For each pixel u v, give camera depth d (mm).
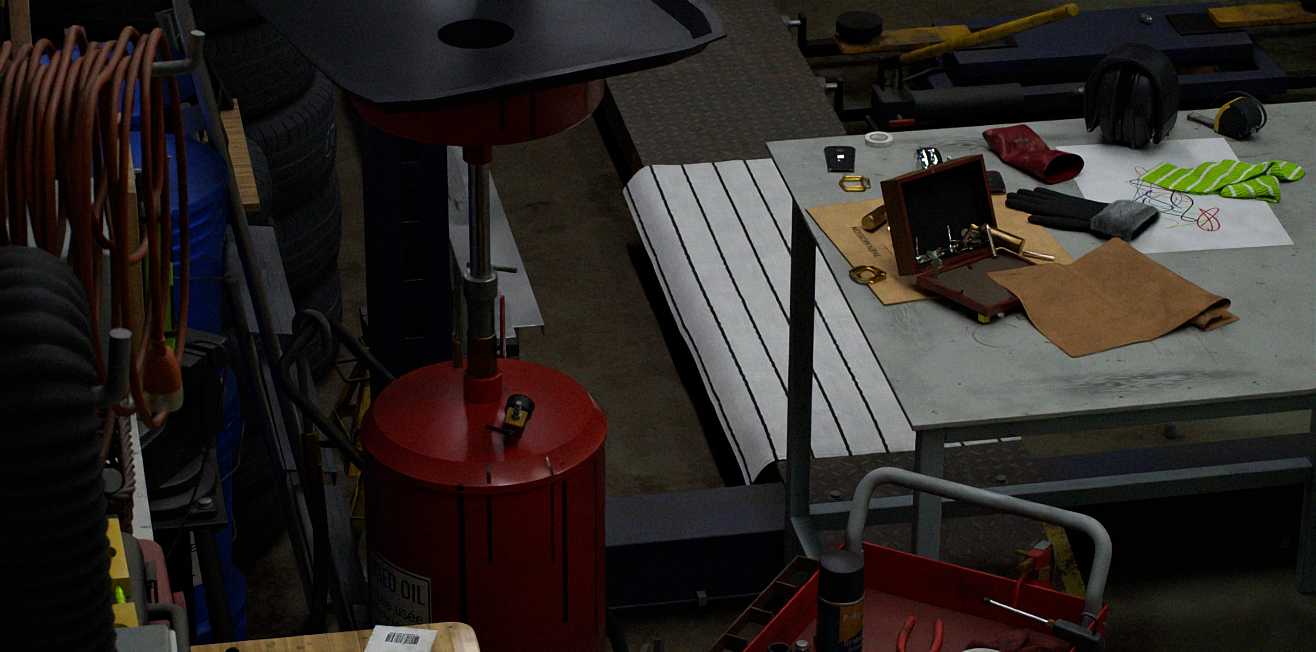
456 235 7196
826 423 7022
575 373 7567
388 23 5584
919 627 5426
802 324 6359
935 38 8737
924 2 9323
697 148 8120
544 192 8325
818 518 6542
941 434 5521
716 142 8148
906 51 8909
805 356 6389
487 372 5788
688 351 7655
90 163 2992
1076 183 6223
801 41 8895
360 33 5549
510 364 5952
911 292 5854
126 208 3031
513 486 5692
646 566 6671
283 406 6066
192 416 5121
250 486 6825
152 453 5047
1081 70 8759
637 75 8470
